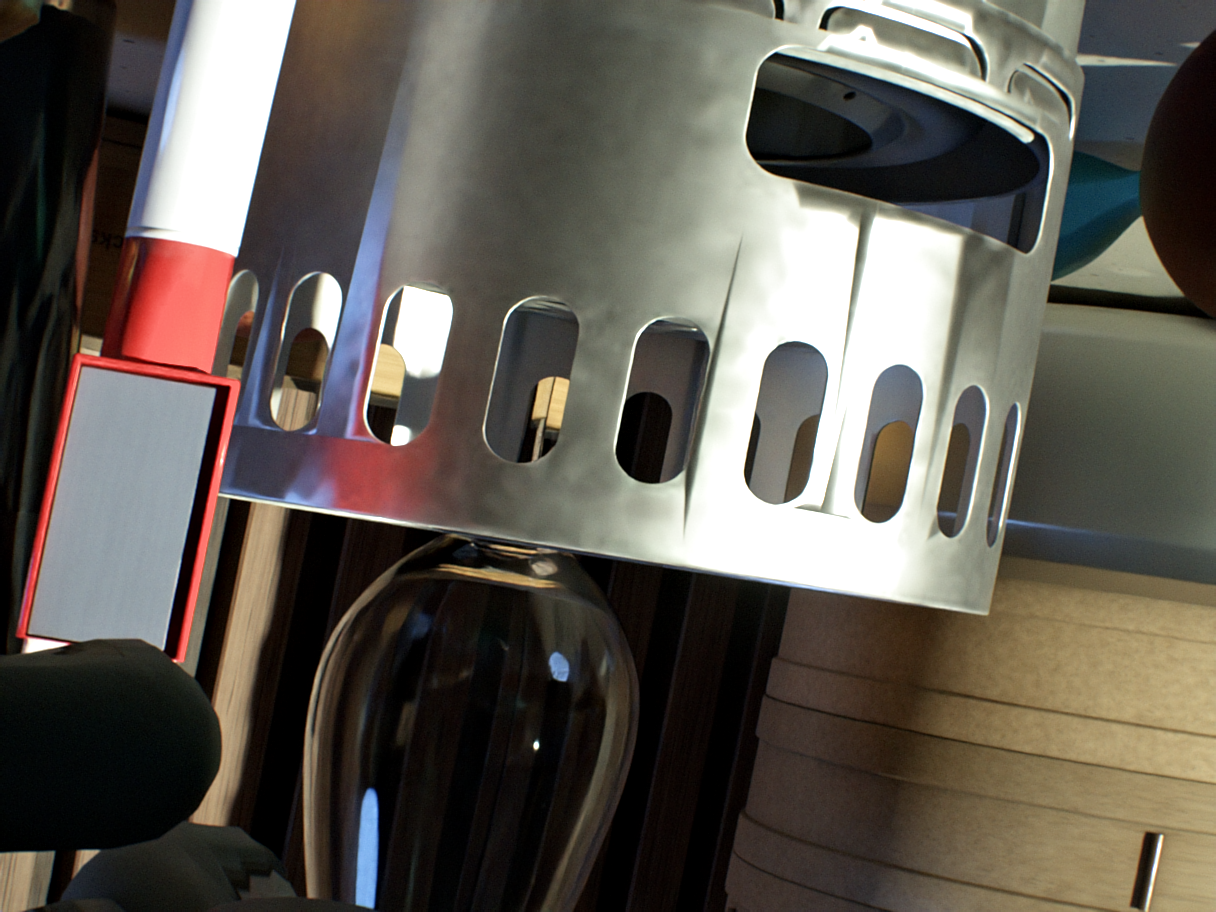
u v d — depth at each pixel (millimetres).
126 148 587
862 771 656
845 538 208
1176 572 594
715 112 203
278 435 211
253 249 219
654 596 986
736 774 1019
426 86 208
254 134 195
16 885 825
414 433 284
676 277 202
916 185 276
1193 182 280
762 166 288
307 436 209
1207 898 603
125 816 126
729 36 203
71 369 187
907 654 652
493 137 205
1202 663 609
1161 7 343
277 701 901
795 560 205
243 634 873
